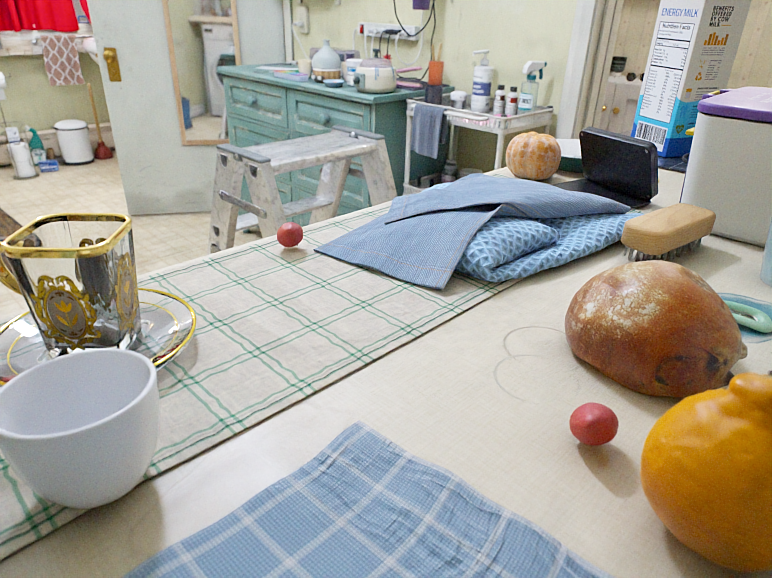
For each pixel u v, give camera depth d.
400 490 0.262
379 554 0.232
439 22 2.195
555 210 0.527
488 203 0.504
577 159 0.731
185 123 2.961
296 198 2.482
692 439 0.219
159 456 0.276
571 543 0.240
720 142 0.532
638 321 0.323
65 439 0.212
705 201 0.561
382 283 0.449
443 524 0.245
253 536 0.237
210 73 2.880
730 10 0.761
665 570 0.230
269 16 2.829
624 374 0.332
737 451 0.208
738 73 2.734
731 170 0.535
